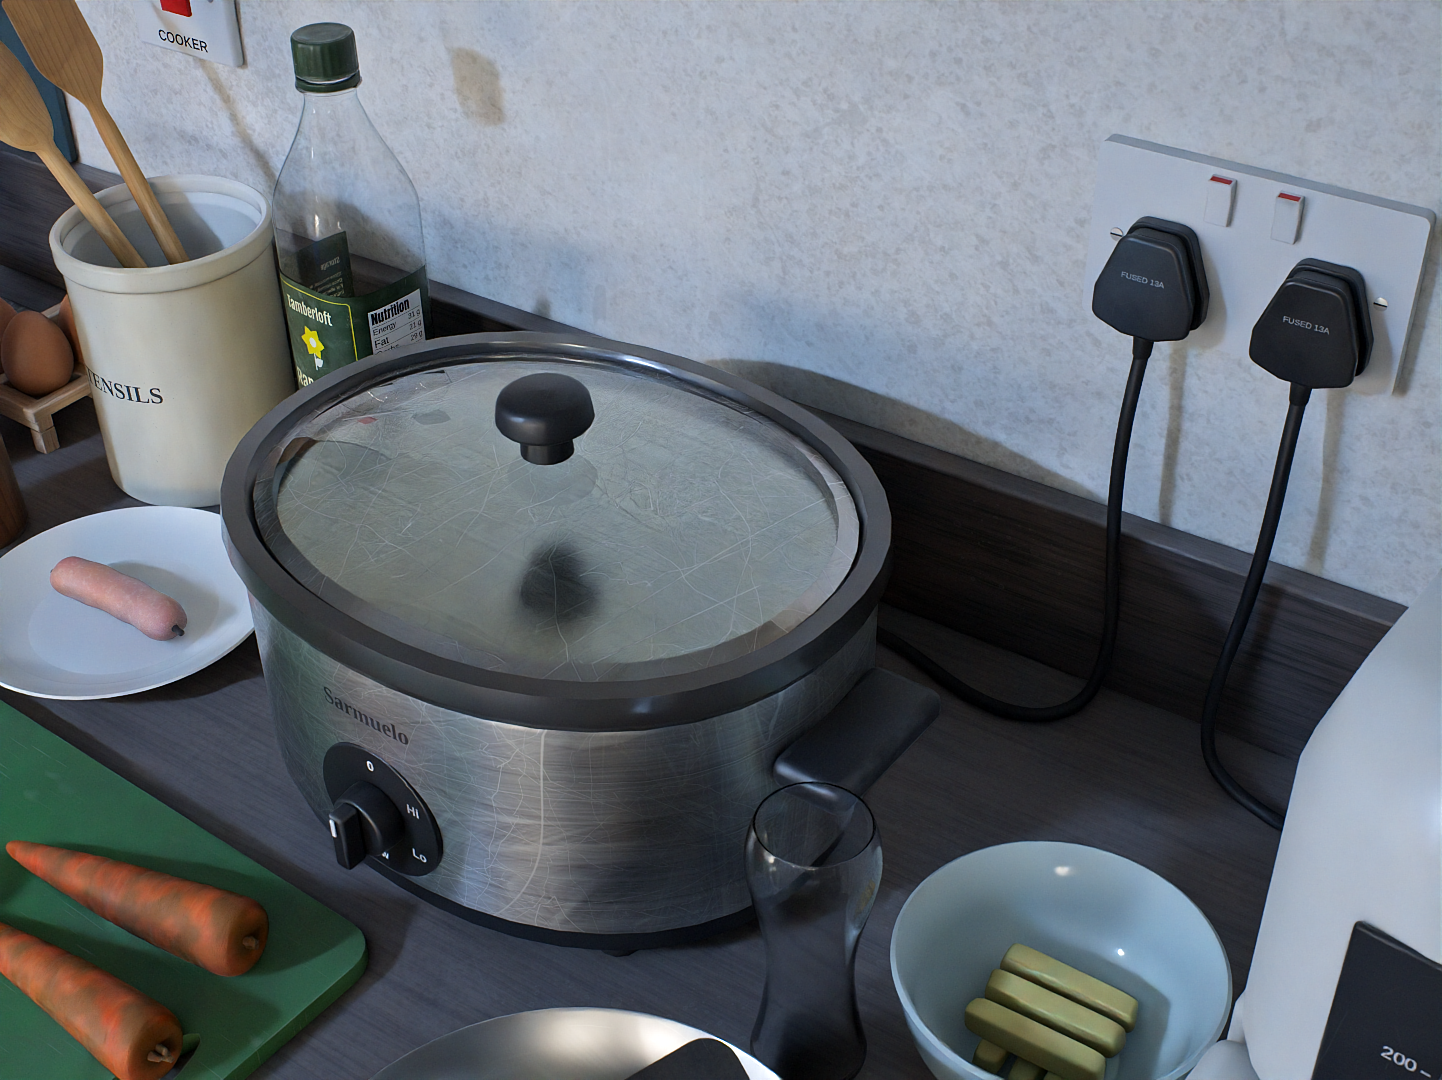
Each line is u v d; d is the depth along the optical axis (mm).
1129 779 913
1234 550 897
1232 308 826
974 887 794
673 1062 607
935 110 873
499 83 1020
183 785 918
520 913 799
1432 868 478
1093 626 951
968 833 885
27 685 956
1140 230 818
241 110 1154
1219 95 790
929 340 943
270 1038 778
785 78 912
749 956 825
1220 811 895
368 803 792
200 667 962
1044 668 982
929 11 848
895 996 806
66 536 1063
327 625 753
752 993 808
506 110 1028
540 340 937
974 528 963
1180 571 903
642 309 1046
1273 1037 555
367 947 832
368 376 917
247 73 1134
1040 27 821
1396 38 736
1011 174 867
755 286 990
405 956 827
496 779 755
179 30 1135
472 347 935
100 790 900
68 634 1006
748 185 958
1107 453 916
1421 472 825
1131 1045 771
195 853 865
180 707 965
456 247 1106
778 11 894
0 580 1030
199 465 1092
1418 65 736
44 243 1319
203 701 969
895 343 956
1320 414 839
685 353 1044
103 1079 761
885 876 863
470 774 759
